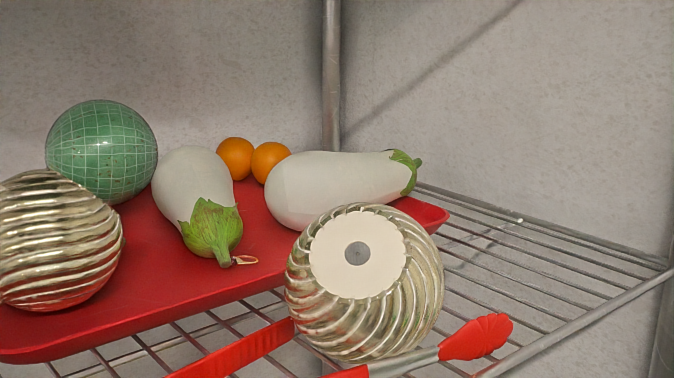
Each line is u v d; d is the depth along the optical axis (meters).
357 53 0.881
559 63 0.652
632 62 0.595
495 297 0.773
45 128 0.703
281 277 0.501
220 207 0.542
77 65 0.709
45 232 0.416
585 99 0.638
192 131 0.815
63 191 0.433
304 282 0.374
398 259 0.369
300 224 0.594
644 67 0.588
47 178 0.437
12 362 0.397
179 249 0.580
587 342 0.687
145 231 0.621
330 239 0.381
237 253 0.572
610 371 0.672
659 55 0.576
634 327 0.642
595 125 0.635
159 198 0.598
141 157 0.589
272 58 0.864
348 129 0.926
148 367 0.855
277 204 0.587
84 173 0.567
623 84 0.606
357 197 0.604
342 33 0.898
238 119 0.853
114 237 0.453
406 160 0.644
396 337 0.369
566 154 0.665
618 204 0.631
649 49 0.581
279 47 0.866
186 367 0.366
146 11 0.743
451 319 0.837
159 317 0.442
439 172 0.806
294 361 1.020
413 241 0.377
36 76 0.685
